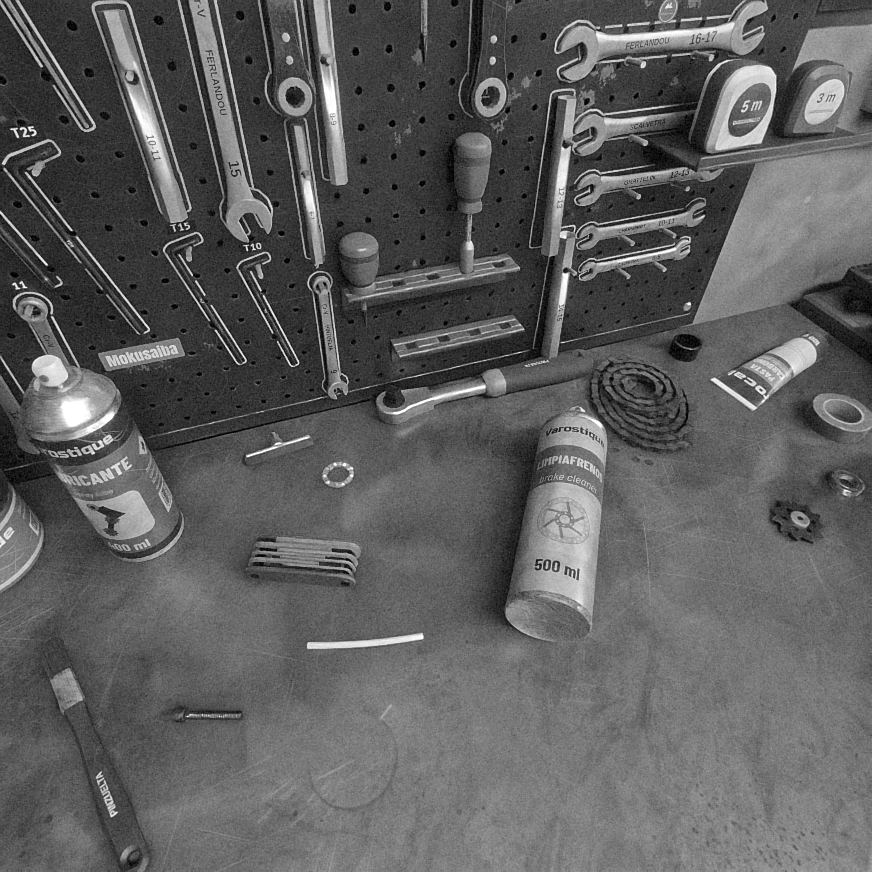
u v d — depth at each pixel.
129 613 0.472
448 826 0.372
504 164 0.510
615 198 0.576
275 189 0.457
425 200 0.507
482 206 0.531
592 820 0.376
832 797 0.386
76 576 0.496
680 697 0.430
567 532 0.454
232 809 0.378
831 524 0.541
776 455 0.601
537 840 0.368
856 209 0.740
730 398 0.662
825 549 0.522
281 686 0.433
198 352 0.531
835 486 0.567
